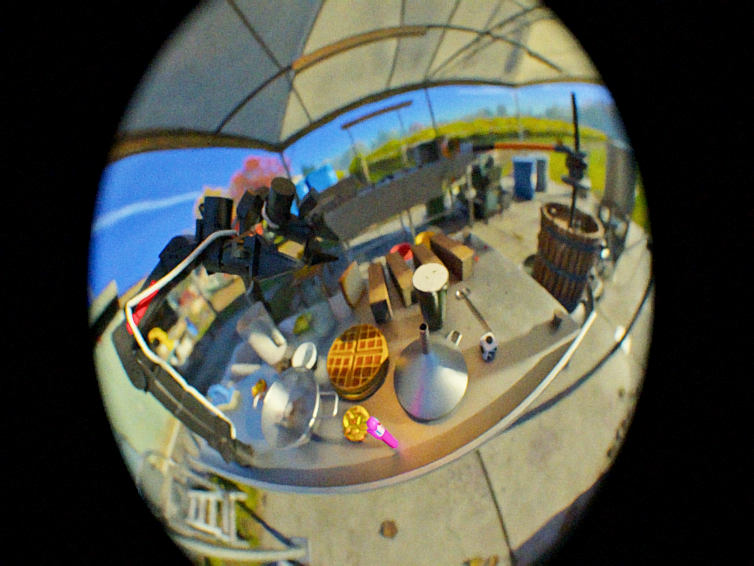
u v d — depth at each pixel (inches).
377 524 22.22
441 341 12.99
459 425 9.63
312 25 29.18
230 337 116.93
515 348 11.08
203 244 7.05
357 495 28.39
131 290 36.28
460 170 69.83
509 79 72.36
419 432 10.54
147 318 4.61
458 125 357.83
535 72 44.60
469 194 79.17
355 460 10.47
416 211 141.12
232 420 16.01
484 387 10.56
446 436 9.52
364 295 25.27
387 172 472.72
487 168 72.83
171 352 74.25
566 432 14.97
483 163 71.42
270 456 11.85
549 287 21.04
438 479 25.81
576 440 11.72
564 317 9.46
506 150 255.62
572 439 12.74
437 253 23.38
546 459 15.09
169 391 5.98
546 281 21.61
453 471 25.68
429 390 10.59
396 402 12.95
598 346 17.97
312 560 15.88
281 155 93.23
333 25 32.86
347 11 28.12
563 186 79.64
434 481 25.84
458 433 9.28
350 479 9.44
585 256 12.48
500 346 12.00
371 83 74.18
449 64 65.22
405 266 21.33
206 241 7.20
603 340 17.08
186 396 7.74
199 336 170.17
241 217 8.83
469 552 11.14
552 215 20.22
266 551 11.19
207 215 7.23
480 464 23.90
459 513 18.49
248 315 21.80
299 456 11.57
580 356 21.85
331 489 7.57
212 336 133.61
